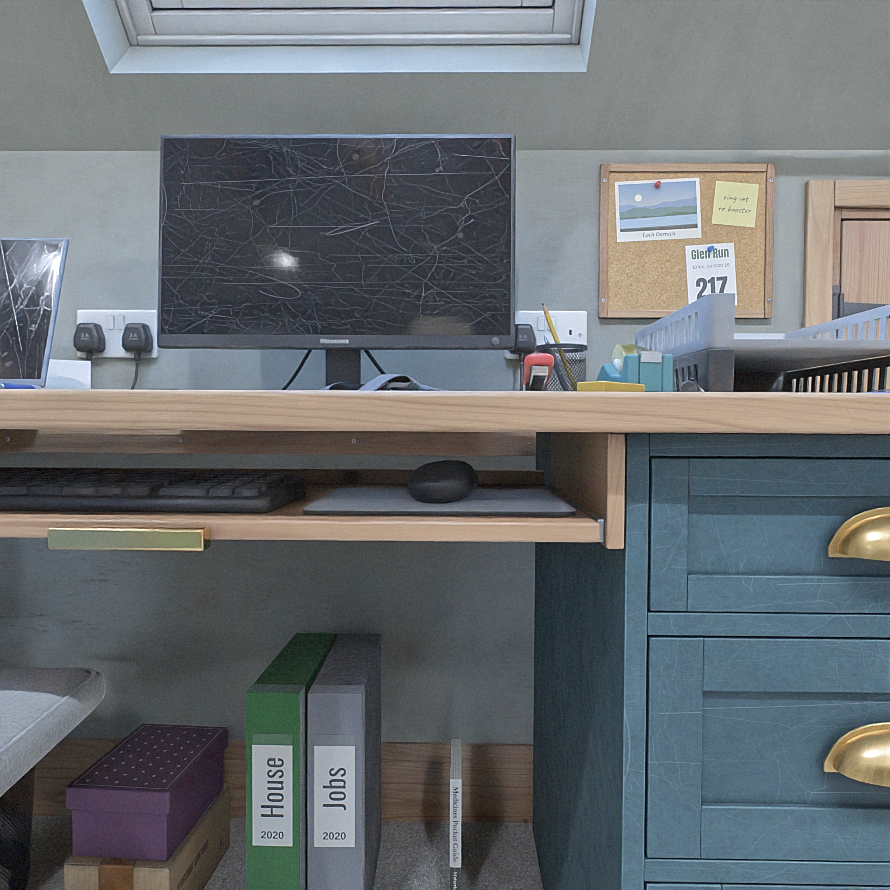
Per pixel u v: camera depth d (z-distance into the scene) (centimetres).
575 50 114.6
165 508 56.4
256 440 119.8
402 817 121.5
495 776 121.0
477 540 52.4
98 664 123.5
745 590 53.3
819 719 54.0
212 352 121.7
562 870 84.6
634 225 118.9
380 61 112.6
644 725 53.7
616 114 114.7
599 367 120.6
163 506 56.4
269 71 110.5
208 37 116.0
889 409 48.8
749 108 113.6
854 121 115.0
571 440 69.9
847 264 119.1
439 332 100.6
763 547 53.8
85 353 119.8
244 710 123.3
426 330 100.6
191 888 98.8
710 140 117.9
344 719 88.8
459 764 102.5
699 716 53.6
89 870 92.4
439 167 101.1
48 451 120.4
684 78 110.0
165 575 122.9
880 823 53.6
